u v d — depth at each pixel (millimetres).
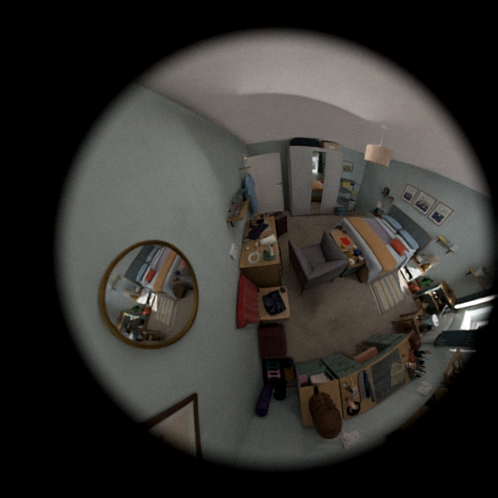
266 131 947
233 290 855
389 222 1575
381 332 837
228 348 479
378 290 1346
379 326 920
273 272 1215
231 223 990
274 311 1100
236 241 1115
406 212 1175
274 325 1338
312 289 1689
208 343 340
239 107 281
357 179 2438
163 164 178
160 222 232
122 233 89
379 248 1290
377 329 903
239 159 1235
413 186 773
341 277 1732
